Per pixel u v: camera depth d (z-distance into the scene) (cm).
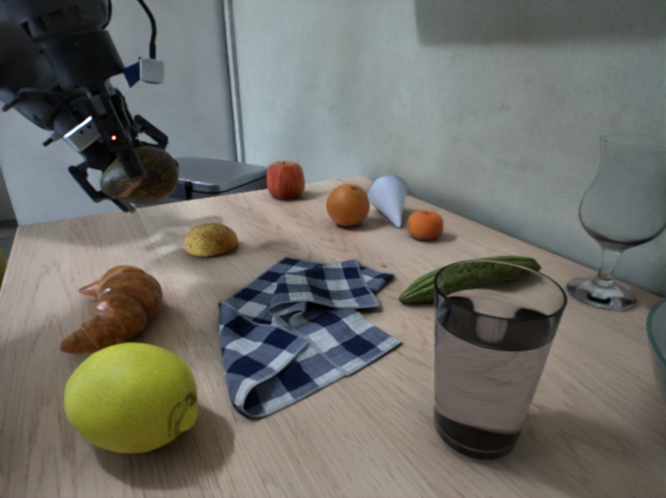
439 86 79.6
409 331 45.5
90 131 60.4
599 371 39.7
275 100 145.9
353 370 39.6
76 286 54.8
